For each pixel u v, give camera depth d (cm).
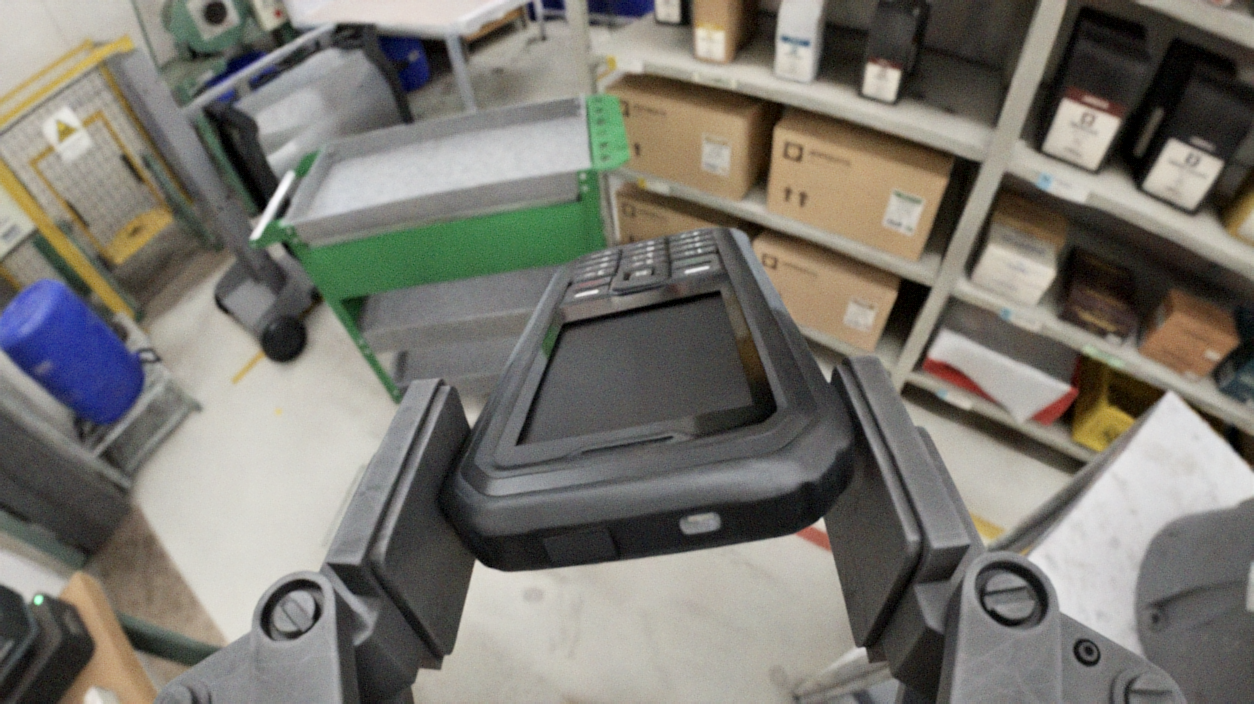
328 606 6.0
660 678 117.2
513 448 8.4
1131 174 83.8
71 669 42.6
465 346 175.0
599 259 16.8
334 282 123.0
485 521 7.3
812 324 155.1
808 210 129.1
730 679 115.3
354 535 6.6
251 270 195.4
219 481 160.3
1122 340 98.5
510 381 10.6
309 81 161.6
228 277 196.1
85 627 46.8
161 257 249.7
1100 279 104.1
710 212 154.4
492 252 121.2
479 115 128.6
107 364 146.0
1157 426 46.1
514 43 356.0
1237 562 28.0
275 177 163.2
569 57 327.9
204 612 132.4
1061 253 119.0
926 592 5.9
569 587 132.9
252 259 171.9
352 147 130.7
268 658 5.4
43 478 124.1
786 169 124.2
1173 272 111.4
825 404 7.5
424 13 180.9
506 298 151.7
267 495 155.9
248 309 192.3
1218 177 67.7
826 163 116.8
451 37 172.5
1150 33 84.8
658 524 6.9
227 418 176.5
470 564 9.5
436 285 158.2
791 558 131.4
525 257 123.3
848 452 7.1
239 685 5.6
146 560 142.9
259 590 136.6
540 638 125.5
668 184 147.1
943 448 143.9
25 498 119.8
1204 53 66.8
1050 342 127.4
